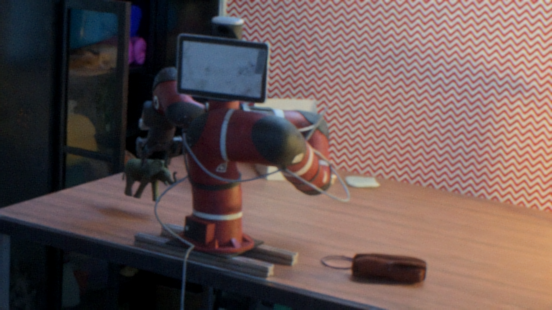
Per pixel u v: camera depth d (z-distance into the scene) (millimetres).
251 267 3322
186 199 4044
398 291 3202
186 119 3508
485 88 4092
